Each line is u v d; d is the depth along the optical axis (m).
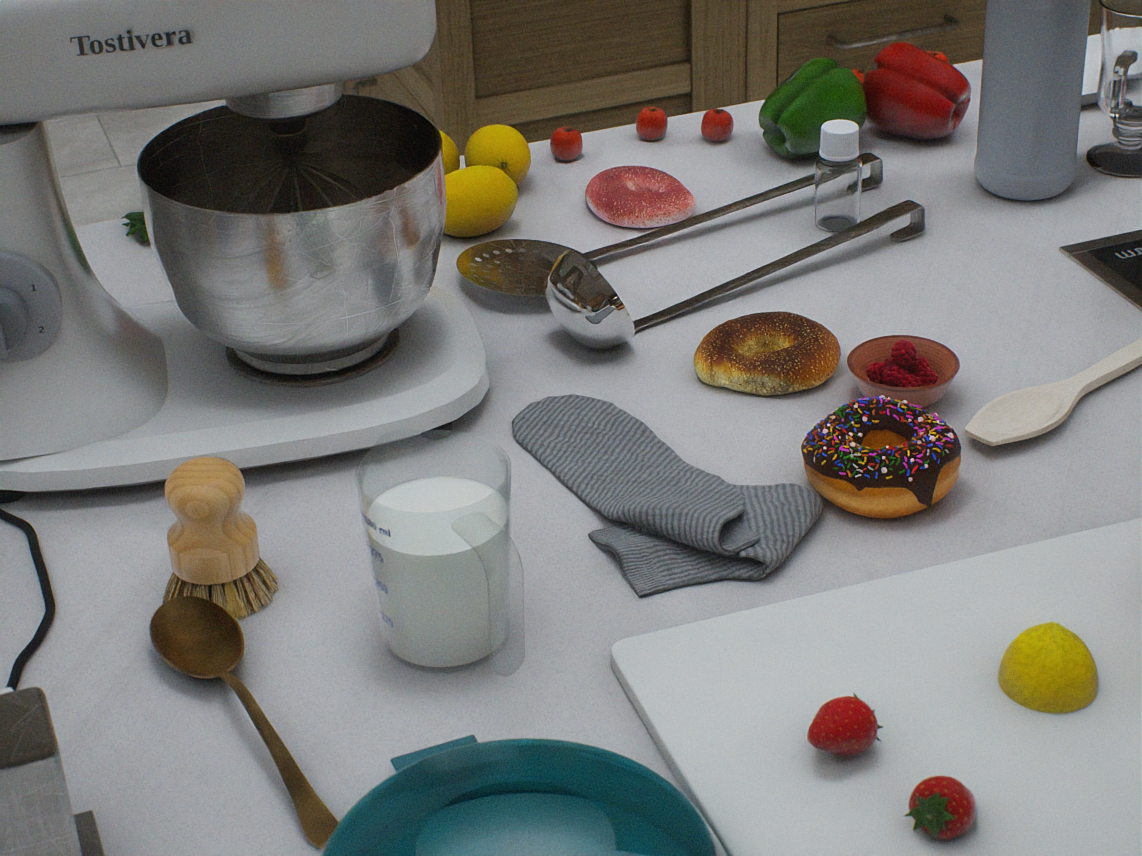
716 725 1.173
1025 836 1.086
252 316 1.407
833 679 1.205
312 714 1.217
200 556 1.279
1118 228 1.725
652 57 3.088
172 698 1.235
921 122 1.862
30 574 1.353
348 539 1.373
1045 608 1.255
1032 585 1.276
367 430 1.438
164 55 1.316
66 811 1.056
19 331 1.366
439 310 1.566
